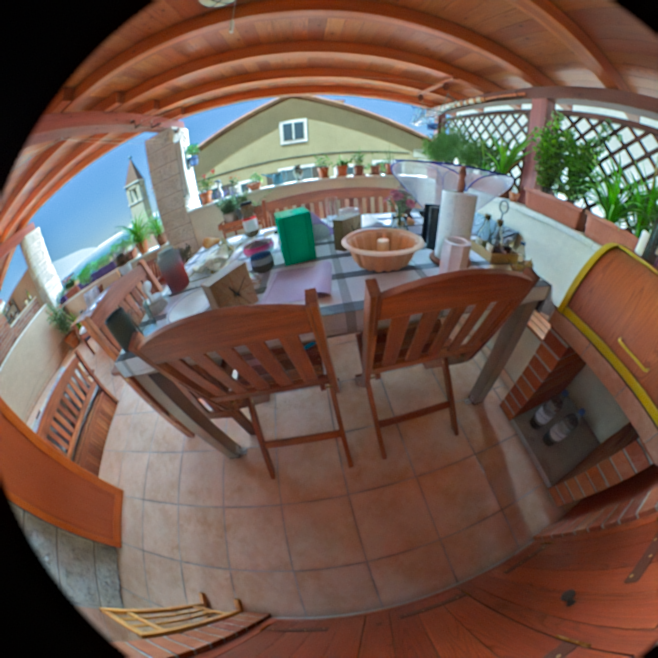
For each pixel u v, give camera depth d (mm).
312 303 384
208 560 501
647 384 371
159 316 526
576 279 611
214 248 945
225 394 595
